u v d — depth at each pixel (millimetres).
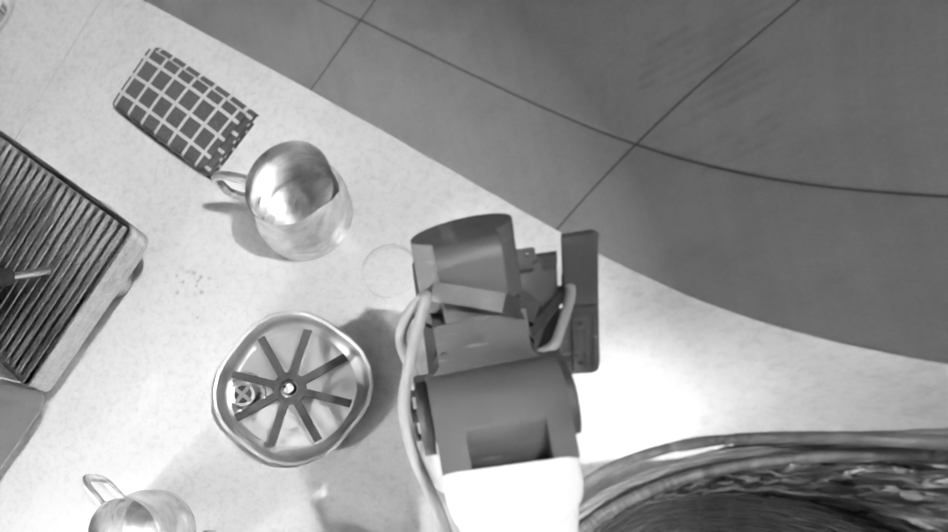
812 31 1311
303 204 788
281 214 798
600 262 663
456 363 443
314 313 783
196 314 844
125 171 888
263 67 811
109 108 899
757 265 1304
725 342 626
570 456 373
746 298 1307
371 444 755
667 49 1368
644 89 1376
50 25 940
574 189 1413
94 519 790
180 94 831
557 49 1433
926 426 592
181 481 850
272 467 802
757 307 1302
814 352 608
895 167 1269
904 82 1277
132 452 879
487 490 389
